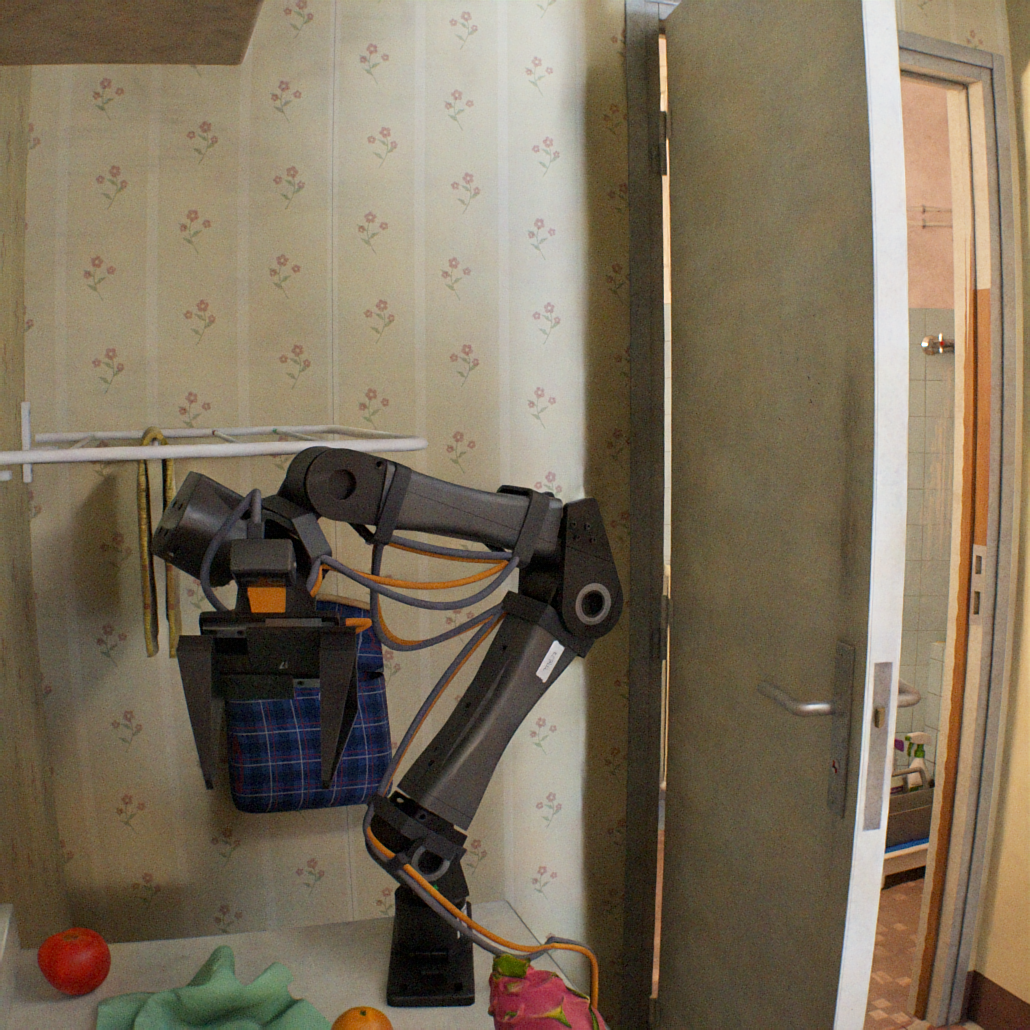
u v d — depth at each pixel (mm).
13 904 1007
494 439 1700
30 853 1188
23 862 1120
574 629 959
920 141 3135
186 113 1497
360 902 1698
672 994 1795
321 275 1588
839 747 1161
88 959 835
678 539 1758
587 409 1747
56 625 1506
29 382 1462
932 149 3134
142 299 1505
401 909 934
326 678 751
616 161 1724
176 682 1572
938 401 3207
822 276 1189
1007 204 1995
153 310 1512
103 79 1451
